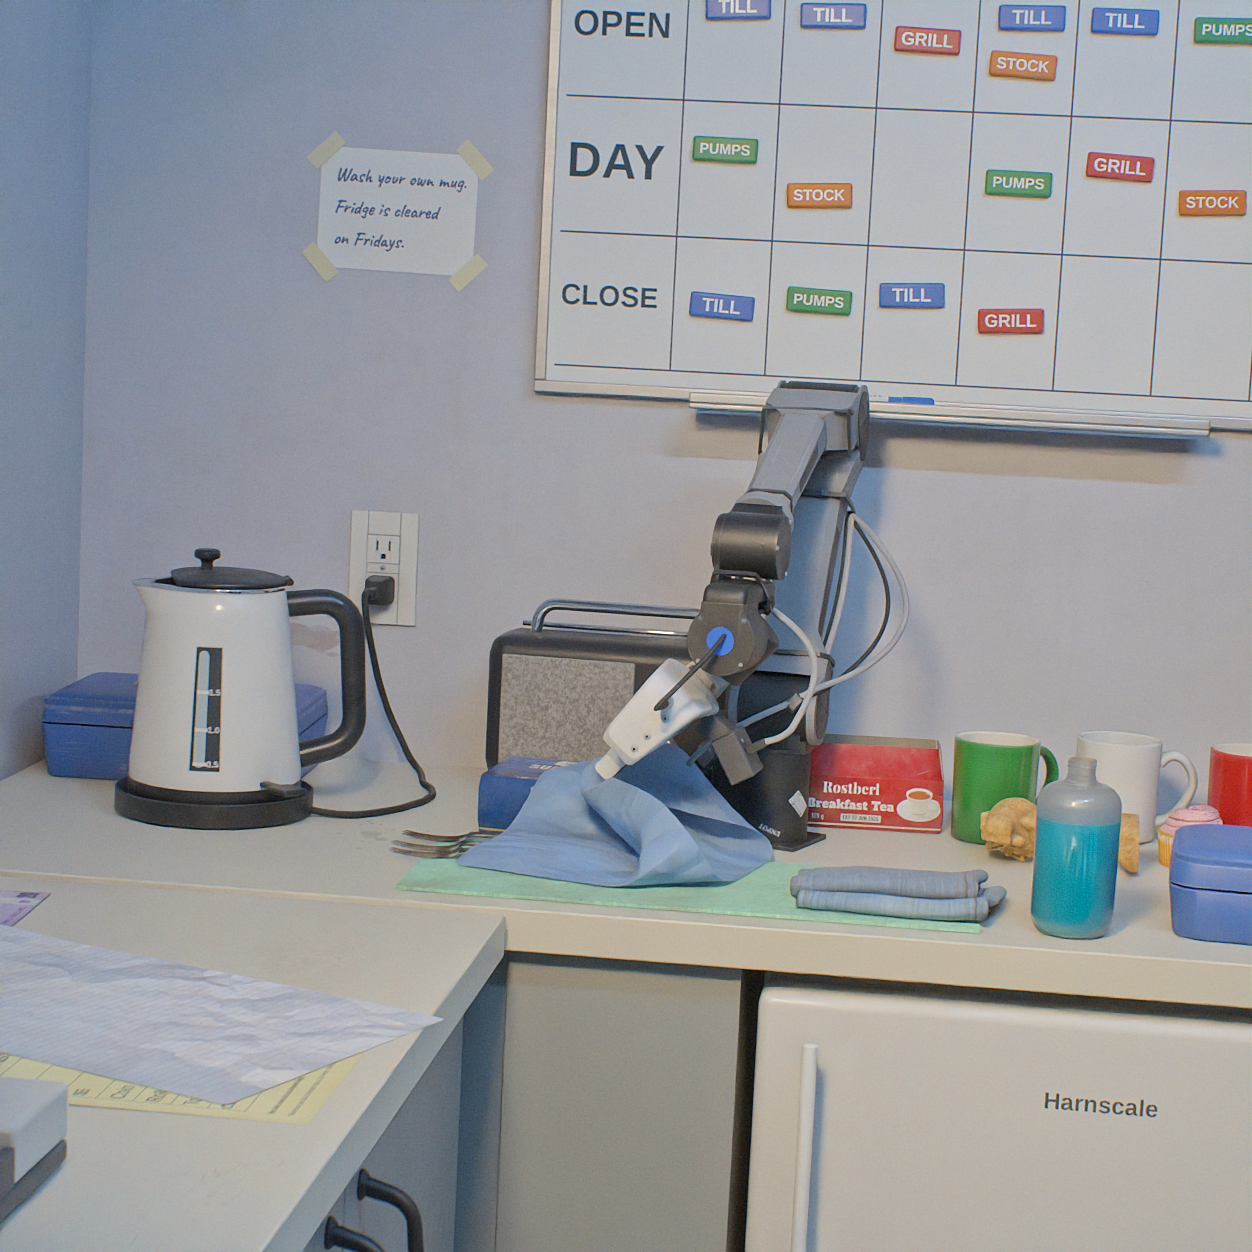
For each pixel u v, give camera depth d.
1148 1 2.576
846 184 2.623
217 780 2.395
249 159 2.710
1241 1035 2.104
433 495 2.729
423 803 2.543
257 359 2.733
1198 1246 2.126
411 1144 1.950
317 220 2.709
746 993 2.237
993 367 2.635
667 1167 2.182
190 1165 1.504
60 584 2.723
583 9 2.640
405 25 2.675
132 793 2.436
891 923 2.149
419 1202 1.998
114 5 2.707
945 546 2.674
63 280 2.673
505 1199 2.202
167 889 2.158
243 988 1.871
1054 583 2.665
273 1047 1.734
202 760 2.393
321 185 2.704
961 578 2.676
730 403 2.612
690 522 2.701
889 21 2.607
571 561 2.720
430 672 2.751
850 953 2.123
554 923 2.148
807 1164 2.112
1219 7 2.569
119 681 2.674
